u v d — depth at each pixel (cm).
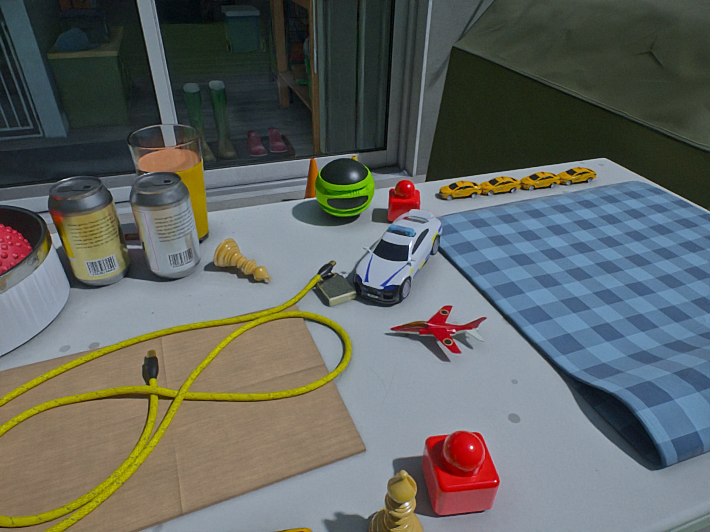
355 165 70.3
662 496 38.6
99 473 38.8
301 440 41.7
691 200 87.1
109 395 44.5
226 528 35.9
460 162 155.5
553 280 61.3
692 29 96.6
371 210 77.0
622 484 39.4
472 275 62.1
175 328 52.1
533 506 37.7
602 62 108.7
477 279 61.4
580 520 36.9
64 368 47.2
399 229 59.9
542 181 83.6
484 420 44.3
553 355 50.6
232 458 40.2
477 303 58.2
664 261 65.4
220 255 60.8
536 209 76.5
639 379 45.1
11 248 52.5
